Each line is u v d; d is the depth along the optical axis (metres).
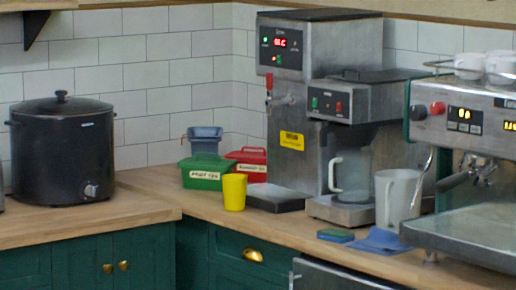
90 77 4.658
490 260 3.262
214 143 4.711
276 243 4.001
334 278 3.740
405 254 3.665
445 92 3.391
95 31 4.643
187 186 4.479
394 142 4.062
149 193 4.461
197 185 4.467
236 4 4.978
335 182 4.246
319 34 4.112
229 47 5.018
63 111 4.162
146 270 4.235
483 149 3.309
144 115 4.823
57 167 4.170
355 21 4.198
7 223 3.999
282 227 3.964
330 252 3.741
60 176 4.176
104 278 4.130
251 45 4.933
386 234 3.775
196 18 4.903
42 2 4.262
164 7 4.808
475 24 4.028
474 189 3.558
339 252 3.710
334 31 4.149
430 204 4.121
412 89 3.485
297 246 3.857
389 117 3.955
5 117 4.474
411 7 4.257
